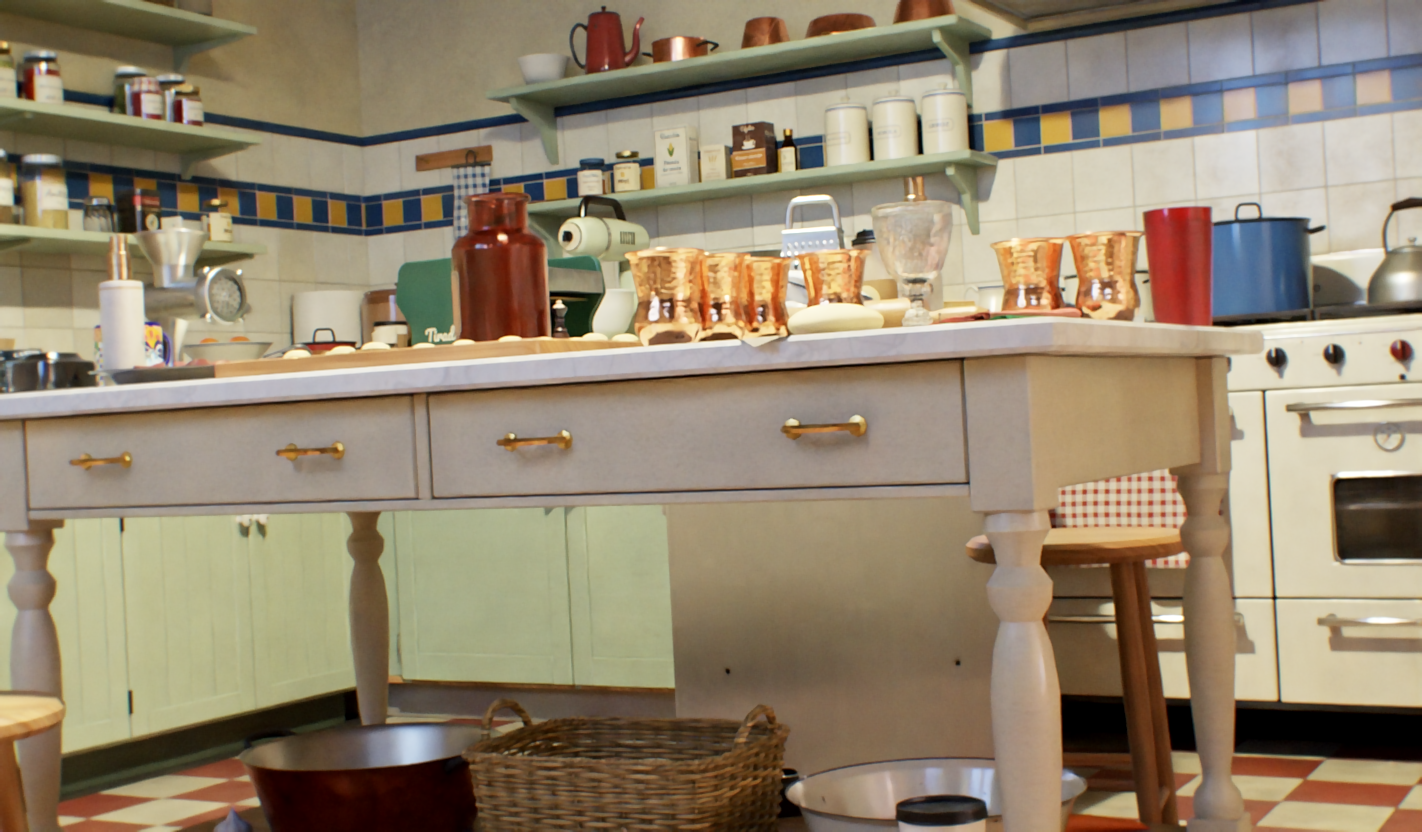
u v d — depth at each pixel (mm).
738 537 3188
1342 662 3572
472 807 2475
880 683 3162
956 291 4637
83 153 4646
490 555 4576
